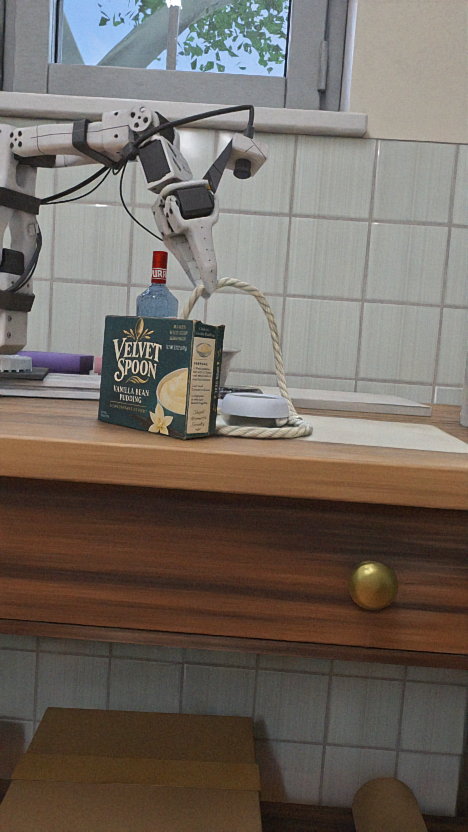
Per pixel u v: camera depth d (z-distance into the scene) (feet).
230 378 3.483
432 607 1.533
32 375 2.224
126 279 3.448
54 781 2.475
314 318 3.438
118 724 2.869
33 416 1.769
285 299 3.437
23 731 3.720
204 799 2.433
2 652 3.676
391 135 3.334
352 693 3.640
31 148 1.998
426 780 3.678
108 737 2.770
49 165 2.144
